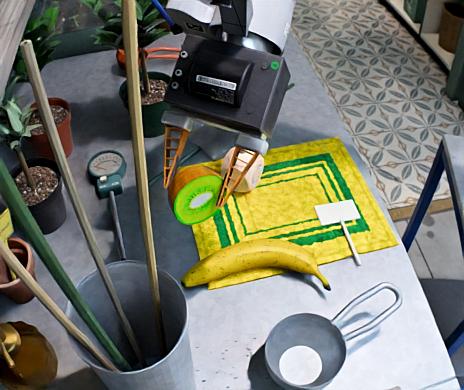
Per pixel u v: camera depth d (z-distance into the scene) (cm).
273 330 50.6
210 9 43.1
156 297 39.5
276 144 76.0
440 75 238.4
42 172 63.2
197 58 40.6
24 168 58.8
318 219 65.6
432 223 172.5
